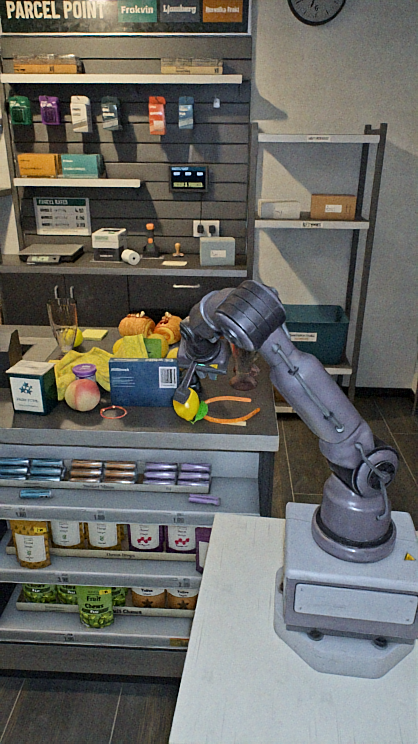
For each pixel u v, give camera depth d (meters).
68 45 2.820
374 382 3.511
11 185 3.094
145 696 1.635
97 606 1.524
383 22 2.732
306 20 2.711
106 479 1.453
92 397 1.301
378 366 3.466
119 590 1.589
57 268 2.888
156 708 1.601
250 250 2.830
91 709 1.597
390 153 2.970
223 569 1.040
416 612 0.798
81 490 1.449
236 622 0.927
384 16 2.722
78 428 1.257
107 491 1.445
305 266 3.236
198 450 1.482
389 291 3.271
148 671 1.576
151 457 1.499
